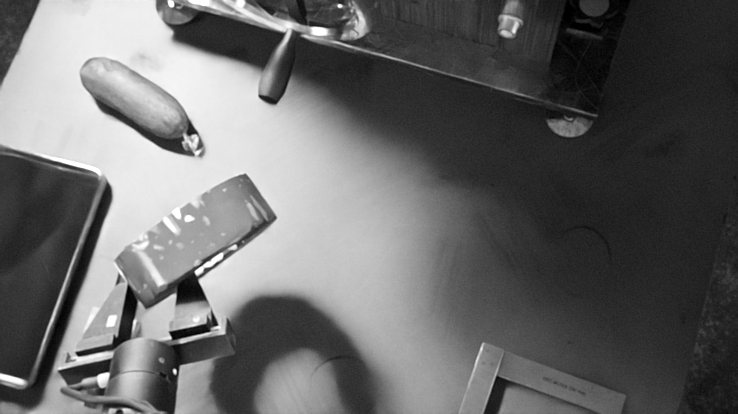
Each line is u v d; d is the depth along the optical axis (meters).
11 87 1.153
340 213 1.089
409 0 0.996
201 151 1.118
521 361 1.026
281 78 0.864
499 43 1.023
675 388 1.019
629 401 1.018
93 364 0.843
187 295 0.881
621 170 1.084
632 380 1.023
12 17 1.876
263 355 1.052
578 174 1.086
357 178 1.099
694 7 1.131
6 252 1.096
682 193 1.073
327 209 1.091
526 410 1.021
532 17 0.946
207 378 1.049
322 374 1.043
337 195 1.095
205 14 1.164
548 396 1.024
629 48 1.122
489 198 1.084
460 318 1.051
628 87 1.110
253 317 1.064
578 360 1.032
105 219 1.103
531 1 0.917
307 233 1.085
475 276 1.062
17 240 1.099
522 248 1.067
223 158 1.114
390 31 1.048
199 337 0.834
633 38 1.125
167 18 1.154
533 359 1.035
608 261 1.058
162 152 1.121
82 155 1.125
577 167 1.088
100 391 1.052
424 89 1.123
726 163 1.079
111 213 1.105
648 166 1.084
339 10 1.058
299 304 1.065
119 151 1.124
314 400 1.036
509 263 1.064
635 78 1.112
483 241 1.072
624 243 1.062
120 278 1.045
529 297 1.052
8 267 1.091
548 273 1.058
